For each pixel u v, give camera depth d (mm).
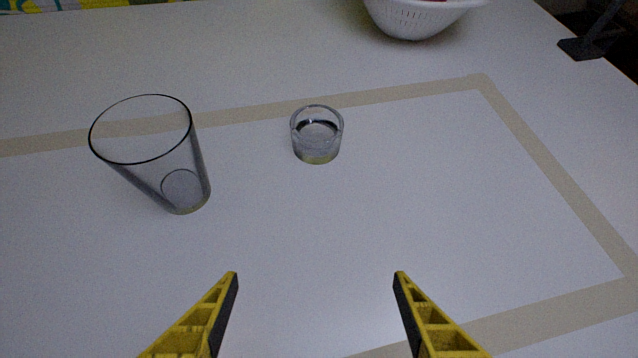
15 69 489
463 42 592
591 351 300
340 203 379
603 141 461
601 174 425
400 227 365
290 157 416
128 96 467
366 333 299
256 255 338
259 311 306
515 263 346
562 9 1612
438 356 116
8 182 374
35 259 324
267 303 310
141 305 304
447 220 373
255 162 408
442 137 450
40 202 361
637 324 316
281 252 341
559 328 310
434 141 445
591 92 525
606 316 319
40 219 349
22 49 518
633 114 498
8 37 534
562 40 591
